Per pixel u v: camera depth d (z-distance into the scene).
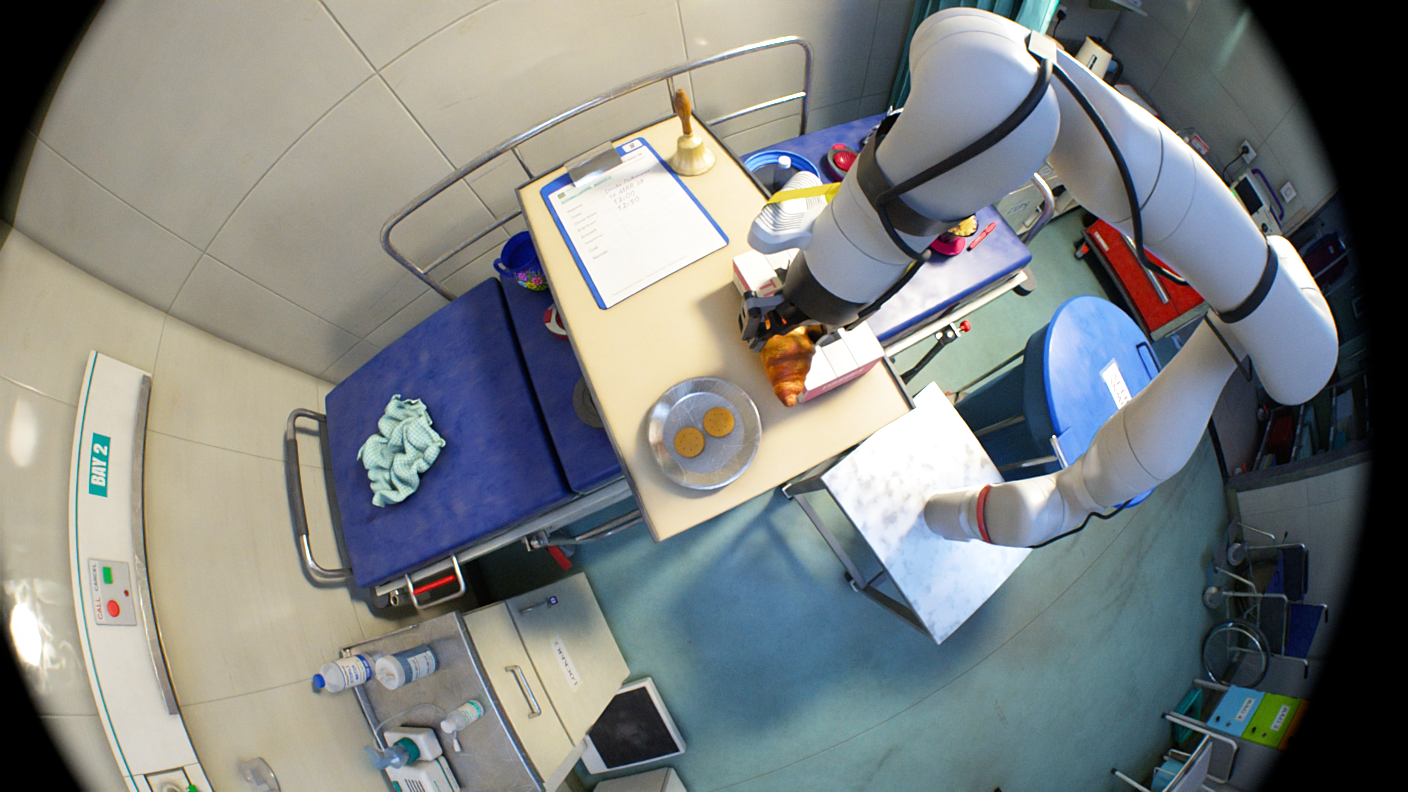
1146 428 0.201
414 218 0.814
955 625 0.621
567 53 0.623
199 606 0.401
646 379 0.568
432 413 0.826
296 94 0.392
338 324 0.950
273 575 0.643
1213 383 0.134
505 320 0.854
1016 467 0.651
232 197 0.453
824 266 0.260
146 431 0.397
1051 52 0.081
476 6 0.447
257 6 0.196
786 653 1.281
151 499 0.371
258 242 0.582
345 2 0.305
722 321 0.571
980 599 0.623
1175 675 0.724
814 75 0.873
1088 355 0.540
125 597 0.214
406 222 0.811
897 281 0.262
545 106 0.722
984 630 1.152
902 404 0.501
